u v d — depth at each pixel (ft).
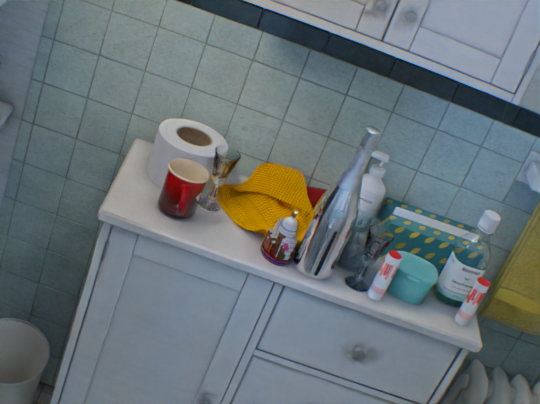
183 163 5.942
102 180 7.008
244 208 6.182
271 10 6.163
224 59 6.373
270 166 6.350
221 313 6.025
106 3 6.305
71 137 6.875
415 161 6.512
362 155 5.408
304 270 5.767
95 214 7.169
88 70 6.578
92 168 6.970
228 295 5.945
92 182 7.031
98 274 6.007
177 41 6.362
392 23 5.506
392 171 6.581
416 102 6.292
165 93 6.571
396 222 6.217
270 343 6.055
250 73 6.393
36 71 6.646
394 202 6.475
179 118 6.651
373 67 6.211
